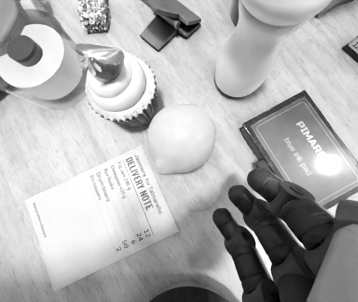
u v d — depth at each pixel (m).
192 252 0.139
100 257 0.142
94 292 0.139
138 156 0.153
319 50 0.160
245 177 0.146
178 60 0.166
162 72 0.165
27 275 0.143
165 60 0.167
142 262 0.140
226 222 0.088
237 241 0.079
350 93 0.152
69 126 0.162
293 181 0.128
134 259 0.141
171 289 0.118
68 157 0.157
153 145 0.100
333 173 0.128
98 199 0.149
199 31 0.170
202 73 0.163
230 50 0.115
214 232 0.141
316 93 0.154
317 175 0.128
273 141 0.134
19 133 0.163
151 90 0.120
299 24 0.081
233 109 0.156
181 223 0.143
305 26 0.165
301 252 0.058
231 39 0.113
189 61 0.165
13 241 0.148
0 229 0.150
